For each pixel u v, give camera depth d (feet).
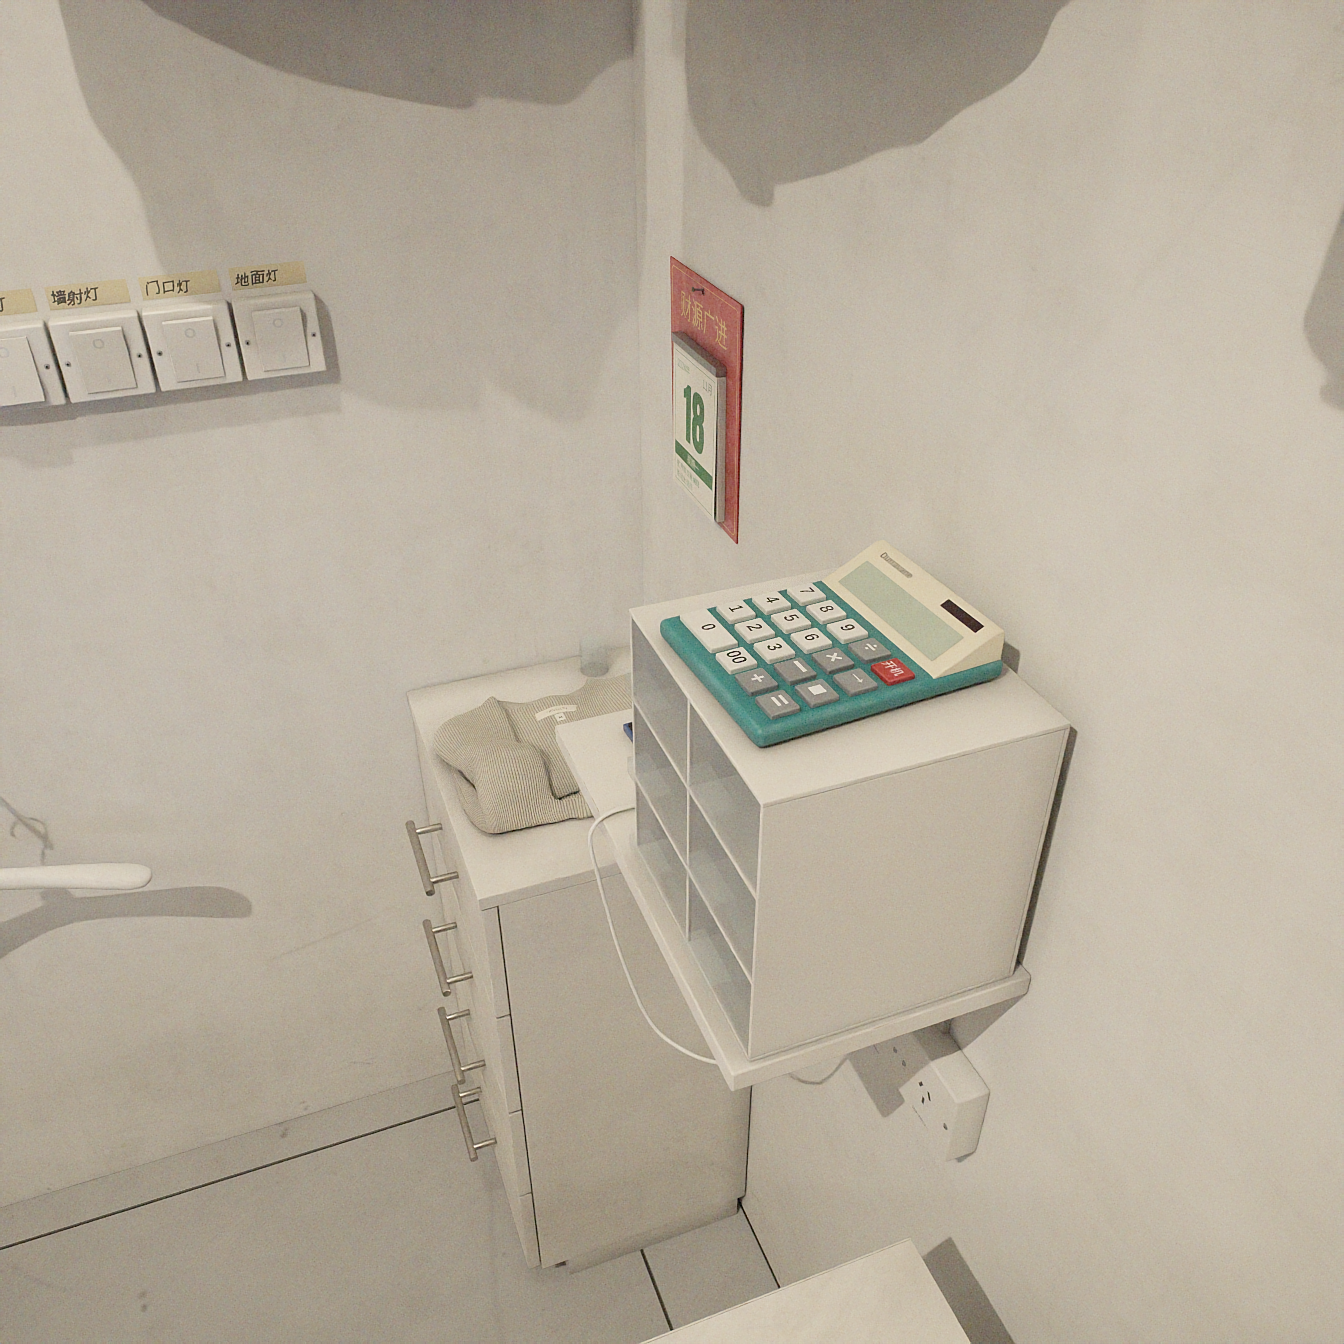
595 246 4.514
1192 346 2.039
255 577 4.724
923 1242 3.931
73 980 5.437
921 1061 3.397
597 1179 5.350
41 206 3.796
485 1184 6.119
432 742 4.935
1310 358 1.820
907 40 2.636
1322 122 1.718
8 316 3.927
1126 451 2.248
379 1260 5.783
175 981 5.654
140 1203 6.036
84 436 4.212
